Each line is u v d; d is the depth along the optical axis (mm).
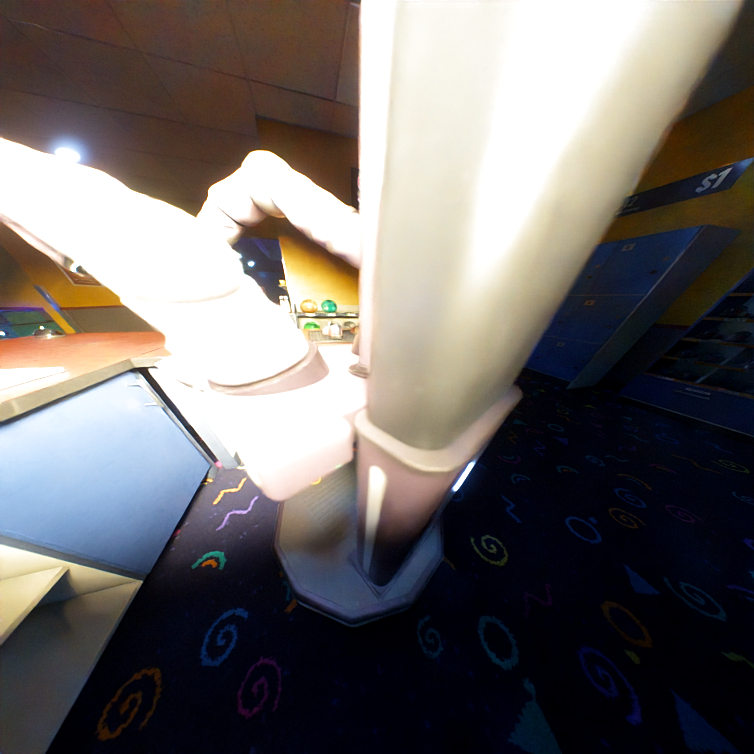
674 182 1664
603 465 1189
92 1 1018
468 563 734
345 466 893
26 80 1402
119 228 133
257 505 925
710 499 993
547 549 780
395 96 78
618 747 434
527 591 666
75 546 455
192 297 174
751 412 1328
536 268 90
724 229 1392
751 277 1296
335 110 1584
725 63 1229
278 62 1267
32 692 432
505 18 54
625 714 469
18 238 2272
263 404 220
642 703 483
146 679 501
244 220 407
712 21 84
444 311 100
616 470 1155
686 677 517
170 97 1509
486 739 440
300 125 1725
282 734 441
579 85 56
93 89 1455
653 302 1680
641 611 627
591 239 142
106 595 573
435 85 69
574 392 2151
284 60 1256
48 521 419
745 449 1343
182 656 534
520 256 82
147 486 653
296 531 641
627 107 69
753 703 485
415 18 66
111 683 495
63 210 144
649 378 1715
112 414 579
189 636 566
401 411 157
